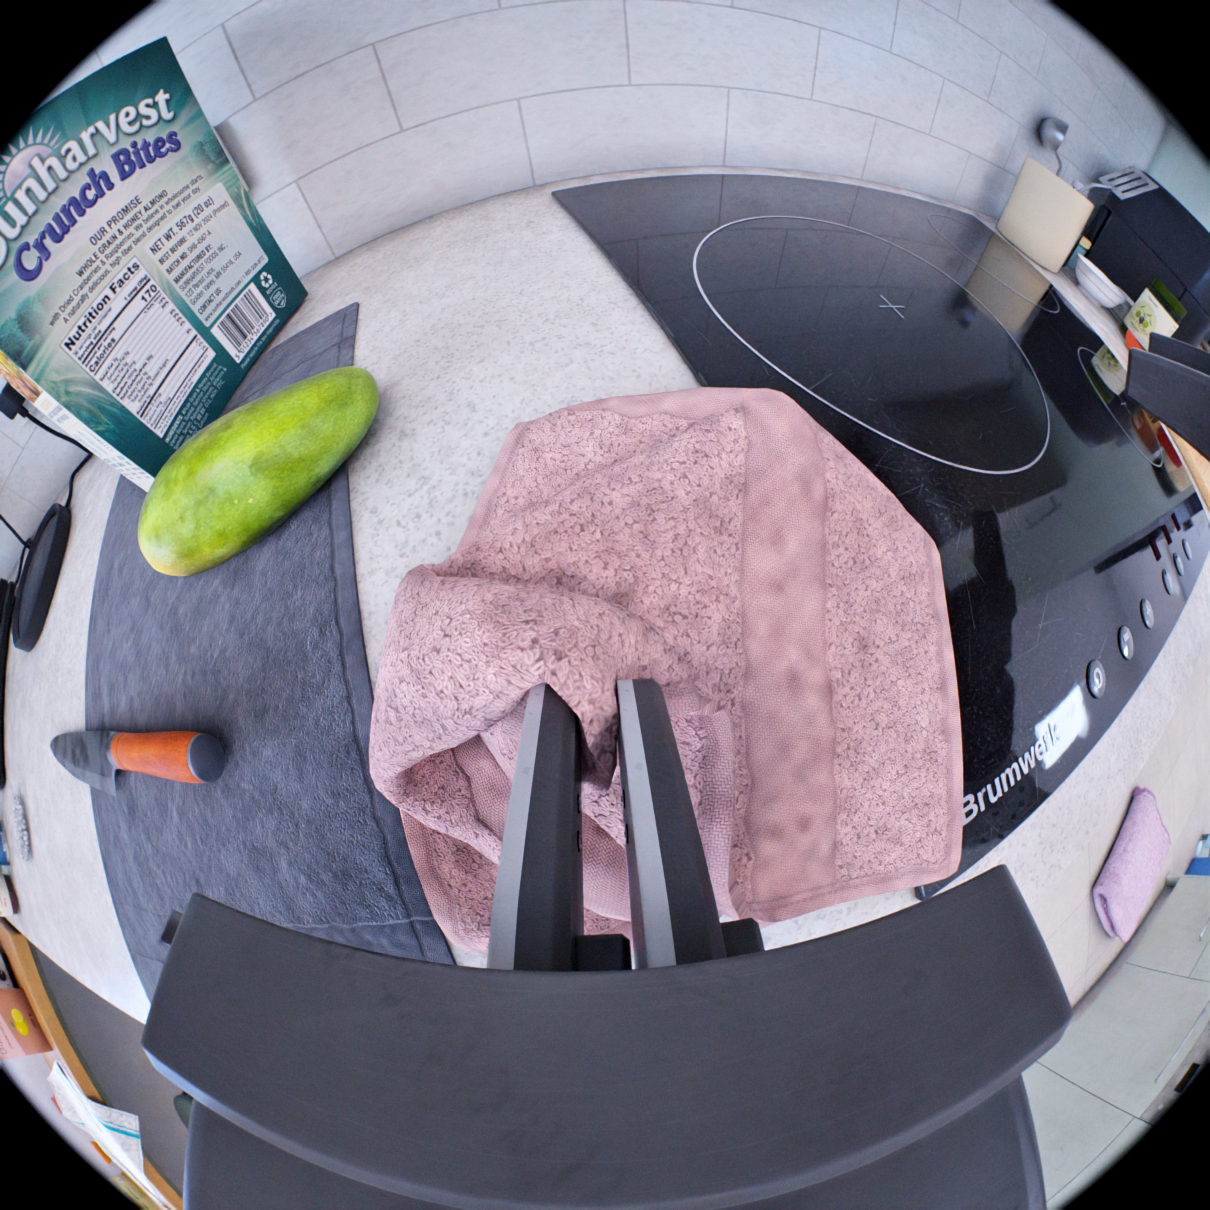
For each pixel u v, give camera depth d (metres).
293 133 0.140
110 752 0.127
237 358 0.213
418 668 0.091
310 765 0.144
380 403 0.199
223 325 0.188
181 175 0.082
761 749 0.123
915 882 0.108
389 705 0.097
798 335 0.187
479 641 0.086
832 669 0.133
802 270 0.208
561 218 0.252
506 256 0.237
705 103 0.214
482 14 0.096
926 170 0.259
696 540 0.131
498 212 0.268
